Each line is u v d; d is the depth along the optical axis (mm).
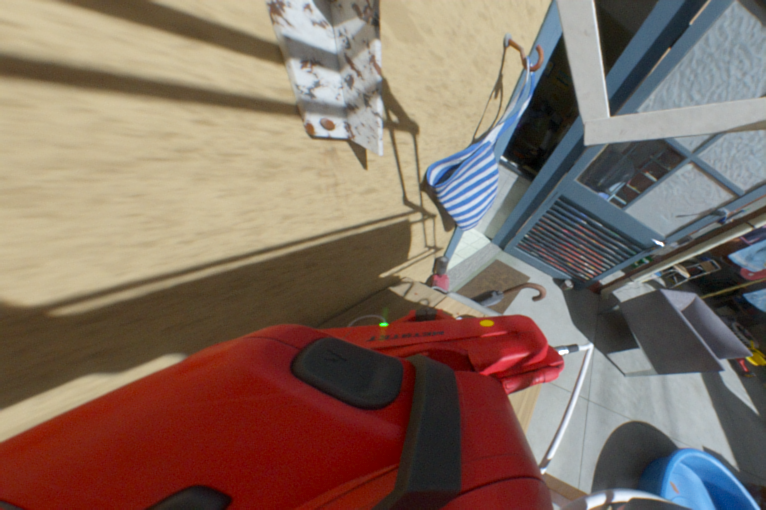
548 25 228
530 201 1449
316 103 126
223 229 144
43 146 79
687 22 734
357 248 274
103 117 84
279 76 111
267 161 134
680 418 1470
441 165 272
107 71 78
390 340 129
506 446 61
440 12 145
